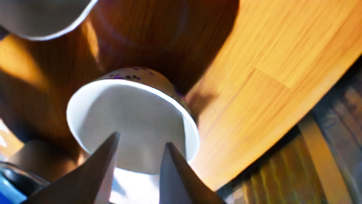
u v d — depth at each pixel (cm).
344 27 10.0
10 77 16.3
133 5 11.3
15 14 7.8
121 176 27.6
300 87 14.0
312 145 15.4
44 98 18.0
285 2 10.0
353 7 8.9
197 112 17.1
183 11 11.4
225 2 10.6
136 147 16.9
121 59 14.2
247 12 10.9
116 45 13.4
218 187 27.0
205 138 19.5
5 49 14.0
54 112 19.3
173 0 10.9
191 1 10.9
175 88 12.3
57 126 21.1
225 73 14.2
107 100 15.4
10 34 12.9
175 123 16.0
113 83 14.3
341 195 10.8
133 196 32.9
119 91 15.2
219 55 13.2
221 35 12.2
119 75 10.1
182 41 12.8
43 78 16.1
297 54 12.2
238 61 13.3
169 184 5.8
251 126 17.7
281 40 11.7
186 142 14.3
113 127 16.5
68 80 16.0
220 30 11.9
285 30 11.2
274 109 16.0
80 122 13.3
